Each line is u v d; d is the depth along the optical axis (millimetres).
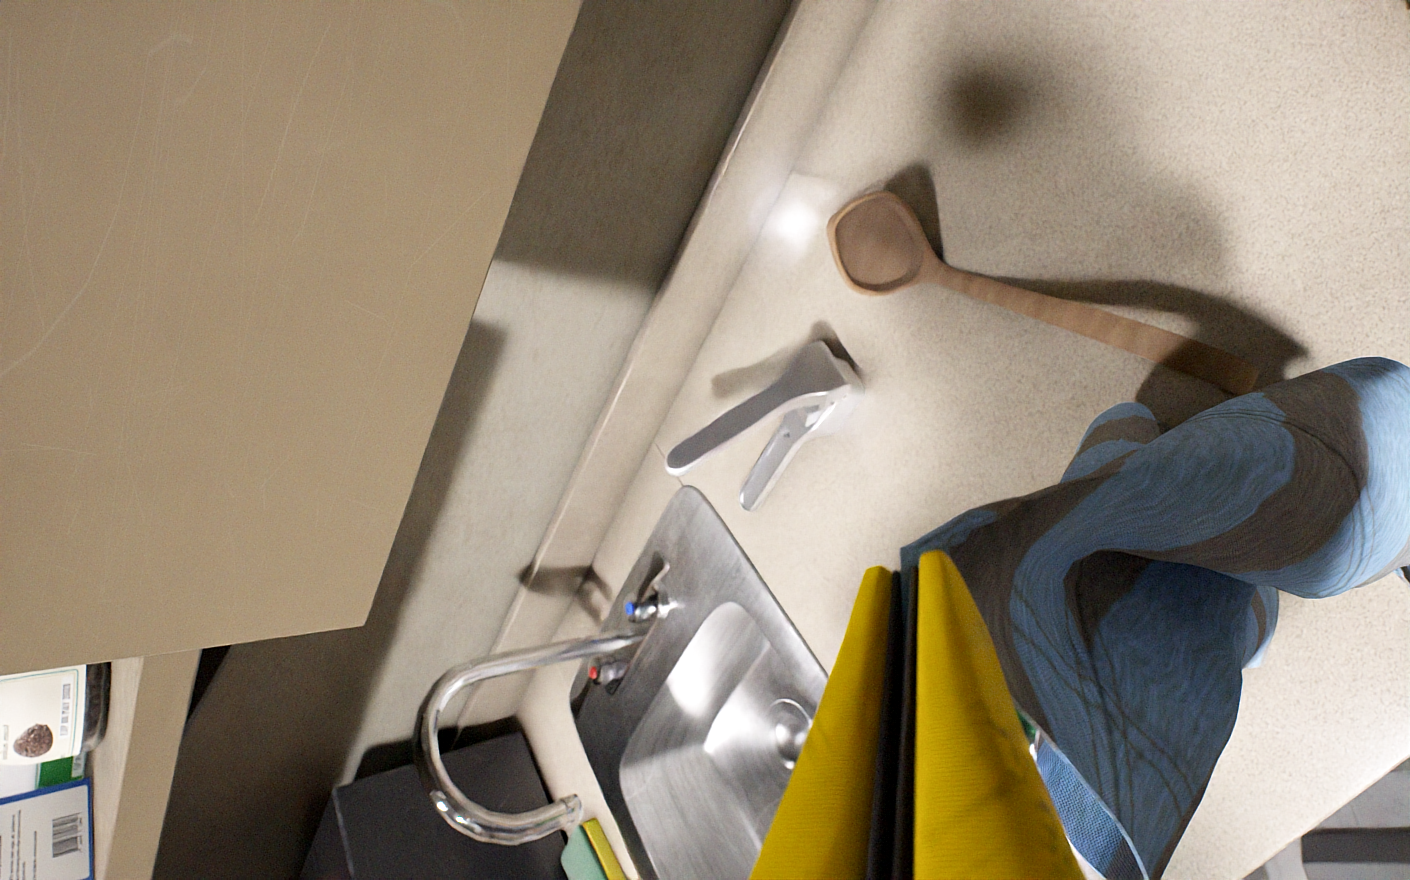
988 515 84
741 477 726
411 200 180
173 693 334
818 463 657
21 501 168
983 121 555
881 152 620
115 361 162
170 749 355
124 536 188
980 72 558
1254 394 166
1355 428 148
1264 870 1080
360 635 748
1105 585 130
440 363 215
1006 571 93
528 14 169
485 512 749
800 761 66
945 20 581
